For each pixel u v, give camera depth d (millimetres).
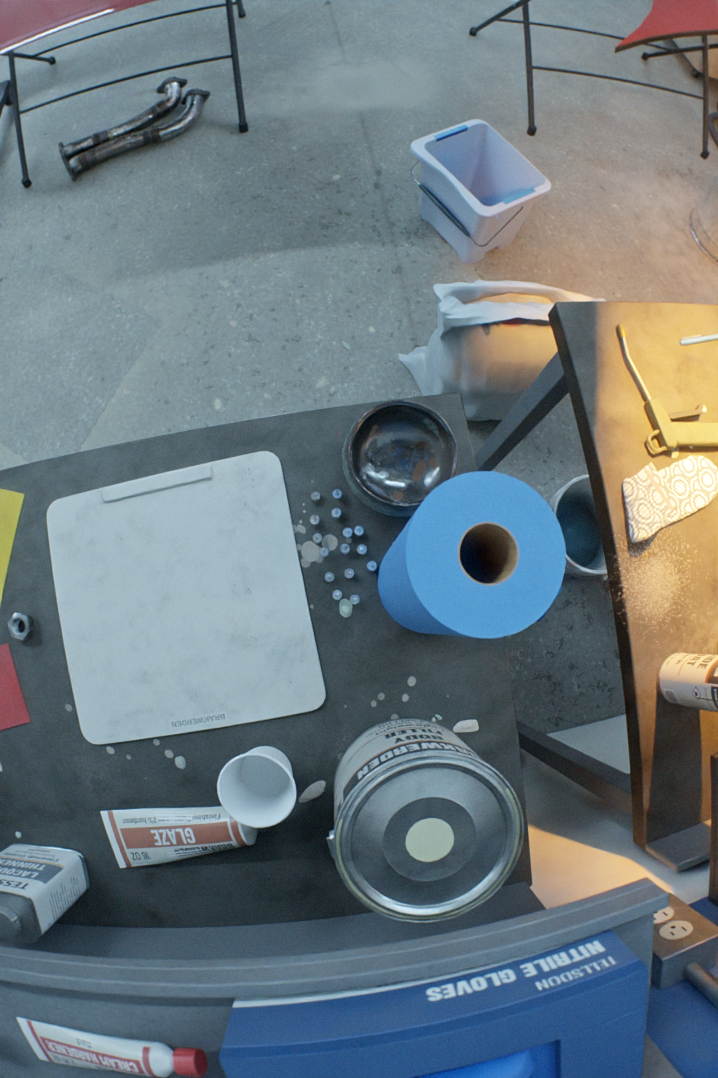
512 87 1852
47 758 661
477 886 481
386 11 1909
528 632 1593
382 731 629
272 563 693
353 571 689
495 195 1647
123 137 1694
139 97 1808
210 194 1741
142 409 1643
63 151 1658
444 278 1716
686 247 1774
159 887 645
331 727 677
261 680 677
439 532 423
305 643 683
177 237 1717
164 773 664
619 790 789
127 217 1727
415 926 593
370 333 1686
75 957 315
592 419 730
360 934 592
